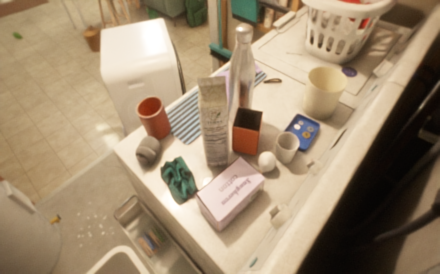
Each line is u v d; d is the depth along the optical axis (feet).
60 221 5.293
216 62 7.797
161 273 2.763
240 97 2.354
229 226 2.004
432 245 1.660
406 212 2.532
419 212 2.203
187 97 2.985
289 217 1.698
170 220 2.323
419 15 3.929
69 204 5.533
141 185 2.458
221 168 2.355
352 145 1.893
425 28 2.943
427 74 4.058
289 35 3.846
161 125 2.475
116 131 6.872
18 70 8.839
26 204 4.167
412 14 3.980
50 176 6.013
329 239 4.884
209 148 2.161
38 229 4.364
